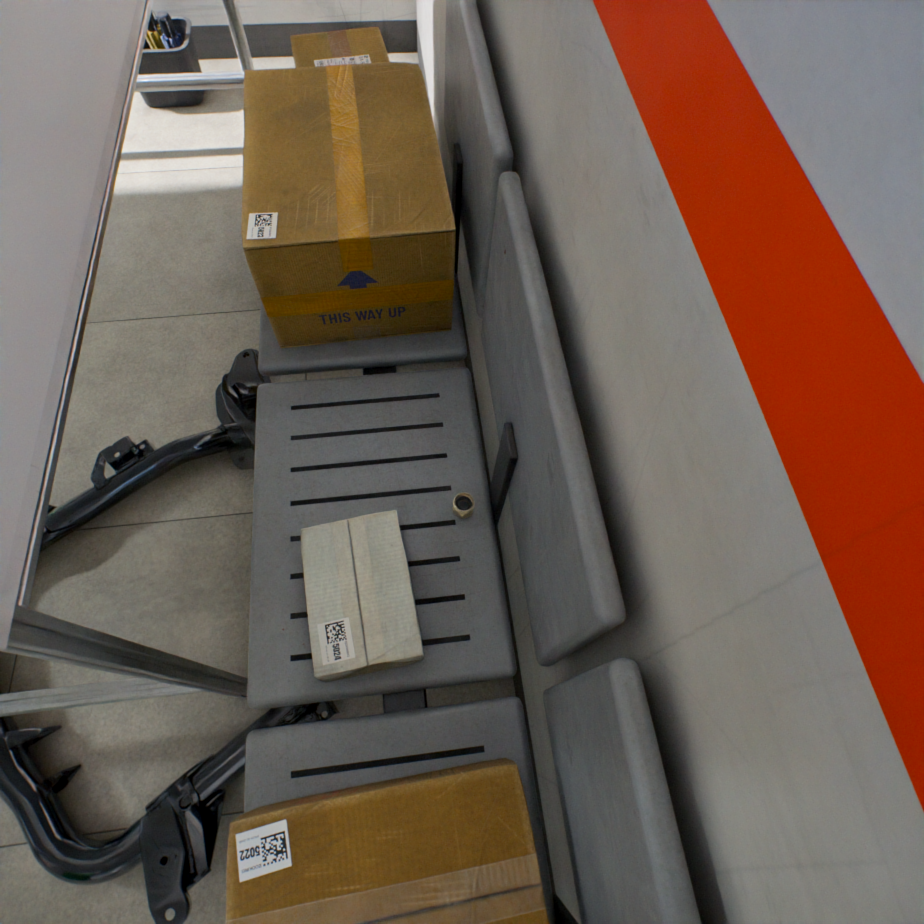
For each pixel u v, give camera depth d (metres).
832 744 0.251
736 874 0.345
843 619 0.237
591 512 0.467
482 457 0.912
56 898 0.994
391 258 0.837
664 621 0.415
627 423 0.451
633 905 0.411
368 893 0.547
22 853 1.019
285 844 0.558
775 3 0.242
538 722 0.948
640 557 0.450
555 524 0.538
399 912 0.542
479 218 0.807
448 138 1.078
